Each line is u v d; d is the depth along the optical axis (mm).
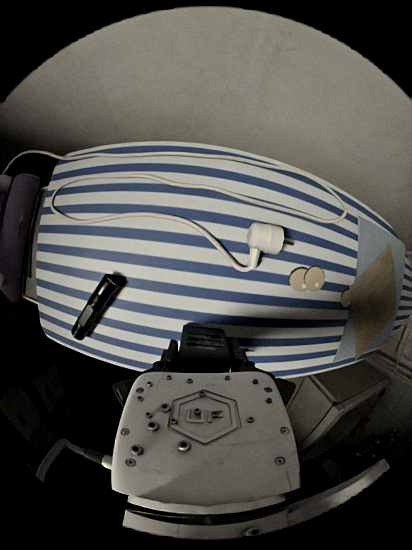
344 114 93
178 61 74
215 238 217
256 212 216
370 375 467
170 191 206
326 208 221
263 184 212
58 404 607
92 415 953
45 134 137
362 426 340
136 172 199
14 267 182
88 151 186
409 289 268
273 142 223
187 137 249
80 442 593
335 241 228
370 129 87
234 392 89
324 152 197
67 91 66
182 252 216
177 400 82
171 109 169
